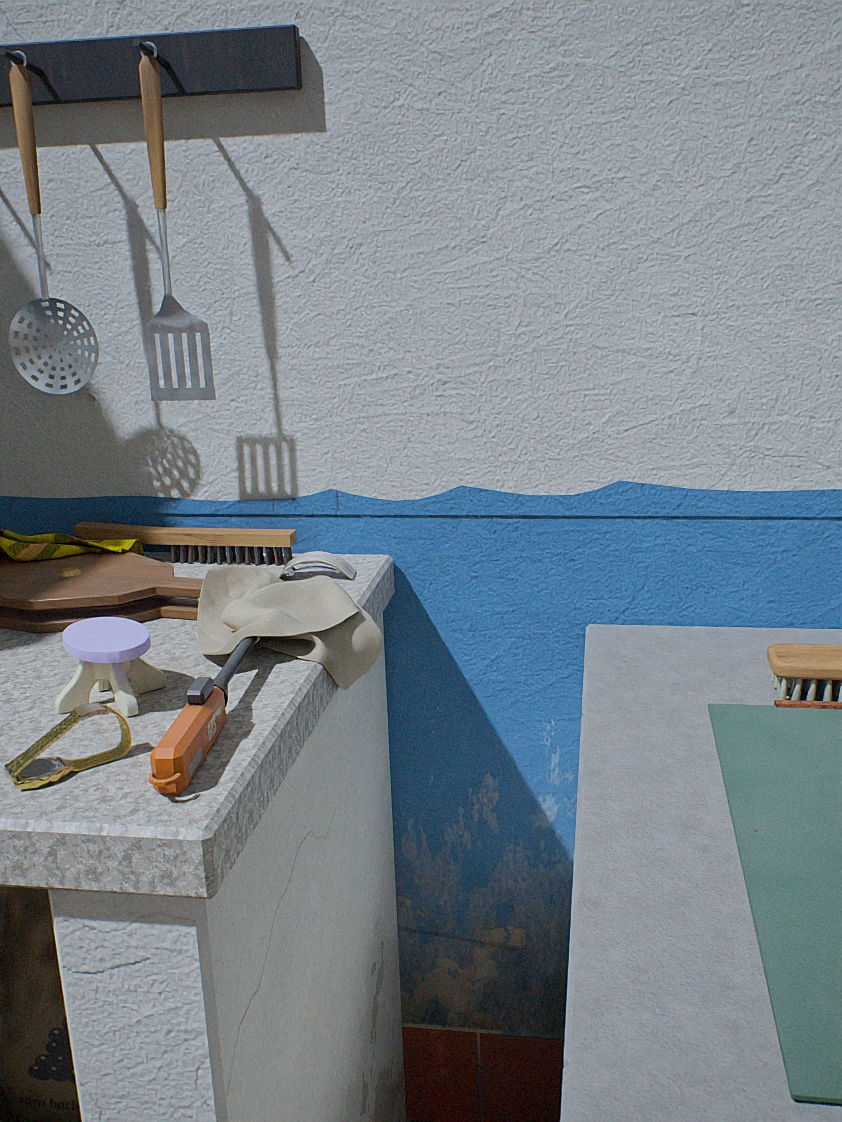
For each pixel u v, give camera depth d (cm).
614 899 74.1
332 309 121.7
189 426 128.2
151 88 111.1
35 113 120.8
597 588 125.9
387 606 130.5
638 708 103.6
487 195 115.8
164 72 115.5
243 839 75.3
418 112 114.6
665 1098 56.9
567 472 122.7
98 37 117.5
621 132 112.0
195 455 129.0
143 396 128.0
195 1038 75.0
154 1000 74.6
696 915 72.0
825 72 107.6
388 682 133.3
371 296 120.6
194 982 73.7
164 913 72.5
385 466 125.8
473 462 124.0
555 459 122.5
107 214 122.7
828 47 107.0
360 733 118.6
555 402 120.7
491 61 112.1
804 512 119.6
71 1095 136.7
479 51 112.0
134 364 127.1
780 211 111.7
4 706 88.8
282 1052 90.6
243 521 130.4
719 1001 63.9
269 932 86.6
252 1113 82.9
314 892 100.2
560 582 126.4
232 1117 78.3
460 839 137.8
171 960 73.5
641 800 86.9
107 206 122.5
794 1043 59.5
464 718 133.0
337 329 122.2
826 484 118.6
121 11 116.4
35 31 118.4
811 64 107.6
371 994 126.0
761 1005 63.5
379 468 126.0
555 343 118.9
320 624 100.1
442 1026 146.1
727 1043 60.6
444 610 129.6
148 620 108.2
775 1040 60.7
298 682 91.5
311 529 129.3
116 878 70.5
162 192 113.7
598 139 112.5
